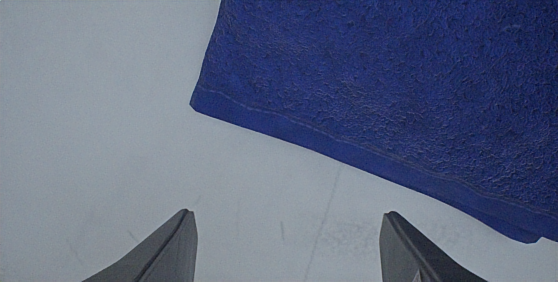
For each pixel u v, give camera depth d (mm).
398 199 273
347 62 231
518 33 218
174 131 263
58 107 259
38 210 271
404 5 217
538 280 284
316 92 244
